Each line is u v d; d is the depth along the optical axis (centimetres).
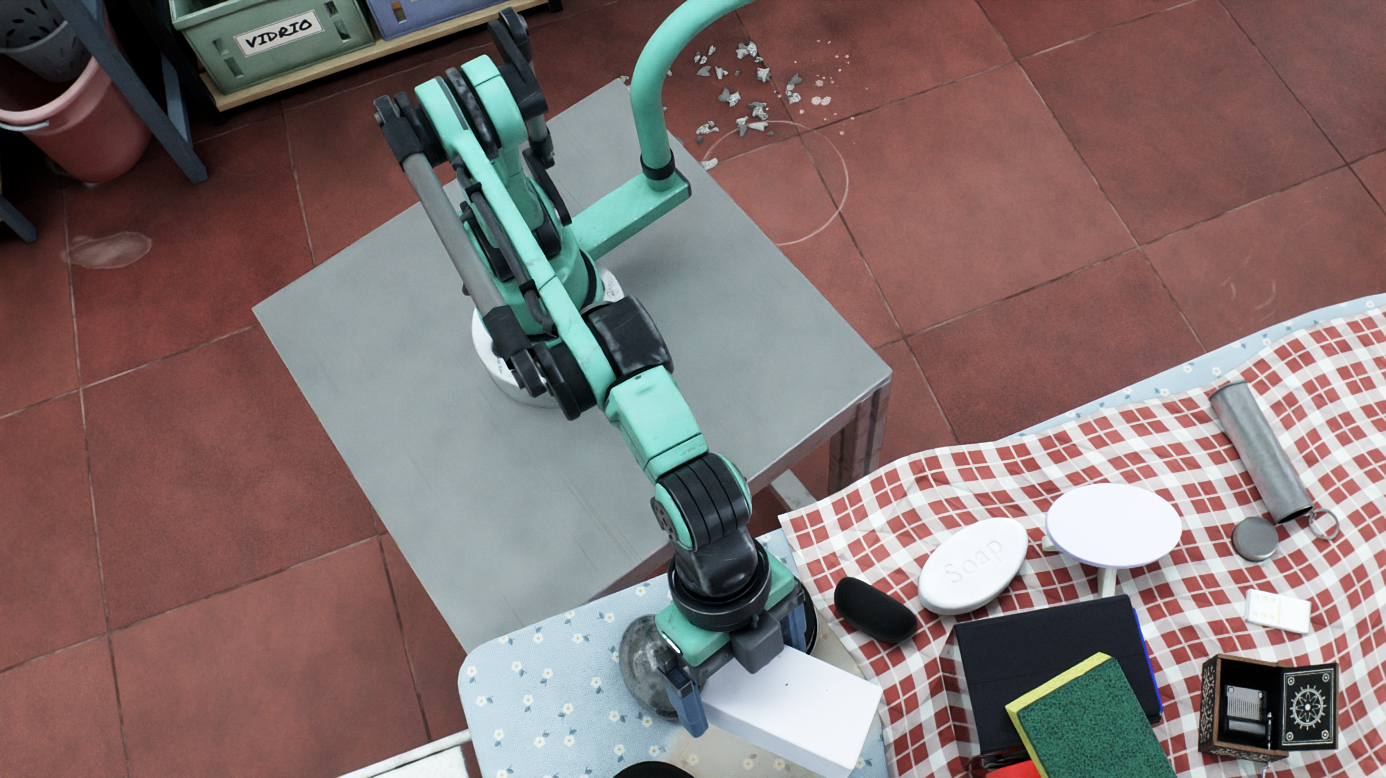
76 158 206.7
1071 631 73.9
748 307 111.2
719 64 223.3
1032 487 90.5
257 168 215.7
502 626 96.9
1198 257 197.9
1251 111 213.0
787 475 166.9
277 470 185.1
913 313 194.9
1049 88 217.3
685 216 116.7
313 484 183.7
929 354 190.9
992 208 204.6
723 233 115.5
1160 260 197.9
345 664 169.1
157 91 226.6
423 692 166.8
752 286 112.4
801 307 111.0
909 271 198.9
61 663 170.0
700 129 215.2
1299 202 202.6
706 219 116.4
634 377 61.9
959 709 77.2
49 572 177.4
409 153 67.0
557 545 100.3
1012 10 227.3
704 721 69.3
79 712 166.2
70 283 204.8
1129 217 202.5
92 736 164.4
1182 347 189.6
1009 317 193.7
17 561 178.4
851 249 201.5
